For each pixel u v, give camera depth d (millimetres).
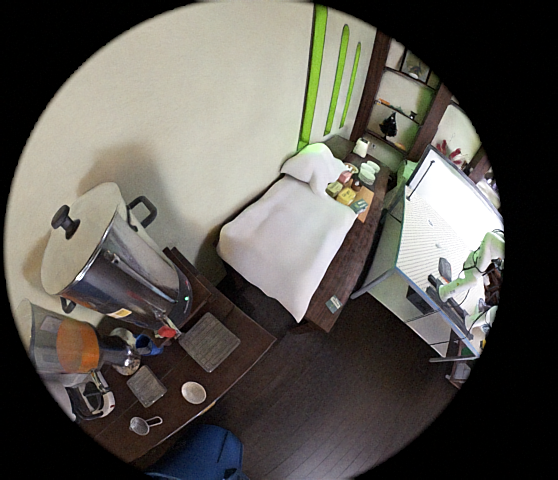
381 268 1319
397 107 1296
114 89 174
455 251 846
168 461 298
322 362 1135
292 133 904
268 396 1001
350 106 1368
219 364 463
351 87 1082
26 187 114
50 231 215
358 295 1296
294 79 563
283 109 689
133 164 363
